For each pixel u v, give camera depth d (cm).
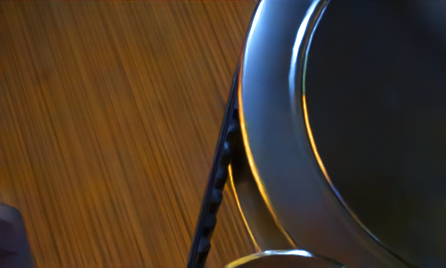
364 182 8.6
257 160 8.6
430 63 9.1
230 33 12.1
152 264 11.4
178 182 11.6
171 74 12.1
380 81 9.0
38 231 11.9
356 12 9.2
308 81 8.9
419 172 8.7
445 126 8.9
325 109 8.8
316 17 9.2
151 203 11.6
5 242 7.3
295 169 8.6
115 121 12.1
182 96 12.0
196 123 11.8
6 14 12.9
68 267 11.6
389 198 8.6
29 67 12.6
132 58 12.3
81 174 12.0
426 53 9.2
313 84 8.9
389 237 8.5
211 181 8.6
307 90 8.9
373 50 9.1
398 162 8.7
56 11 12.8
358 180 8.6
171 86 12.1
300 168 8.6
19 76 12.6
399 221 8.5
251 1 12.2
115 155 11.9
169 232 11.5
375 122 8.8
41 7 12.8
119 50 12.4
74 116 12.2
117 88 12.2
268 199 8.5
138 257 11.5
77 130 12.2
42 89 12.5
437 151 8.8
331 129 8.8
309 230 8.4
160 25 12.4
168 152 11.8
